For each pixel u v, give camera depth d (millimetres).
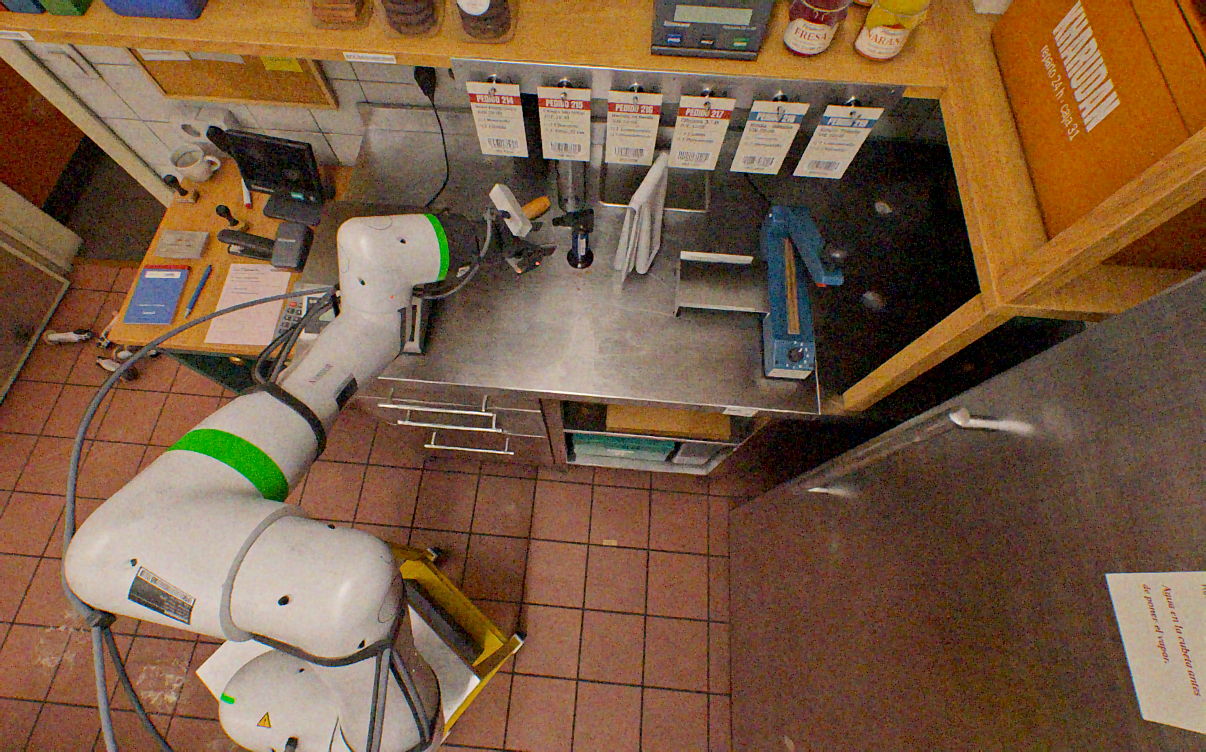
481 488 1800
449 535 1743
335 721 698
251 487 530
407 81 1101
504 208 826
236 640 459
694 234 1100
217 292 1209
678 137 817
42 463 1831
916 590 682
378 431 1875
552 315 1029
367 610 447
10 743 1528
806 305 972
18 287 1909
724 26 689
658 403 975
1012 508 538
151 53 1073
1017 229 632
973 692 570
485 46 747
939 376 983
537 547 1730
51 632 1636
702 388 973
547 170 1163
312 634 440
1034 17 668
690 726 1545
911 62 736
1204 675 362
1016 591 525
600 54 741
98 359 1929
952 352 713
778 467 1516
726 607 1664
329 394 665
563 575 1698
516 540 1738
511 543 1734
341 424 1884
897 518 737
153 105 1221
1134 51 533
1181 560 382
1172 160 425
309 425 616
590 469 1825
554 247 937
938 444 662
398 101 1150
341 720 624
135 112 1246
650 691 1578
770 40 752
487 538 1740
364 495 1791
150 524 450
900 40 701
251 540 454
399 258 737
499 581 1691
